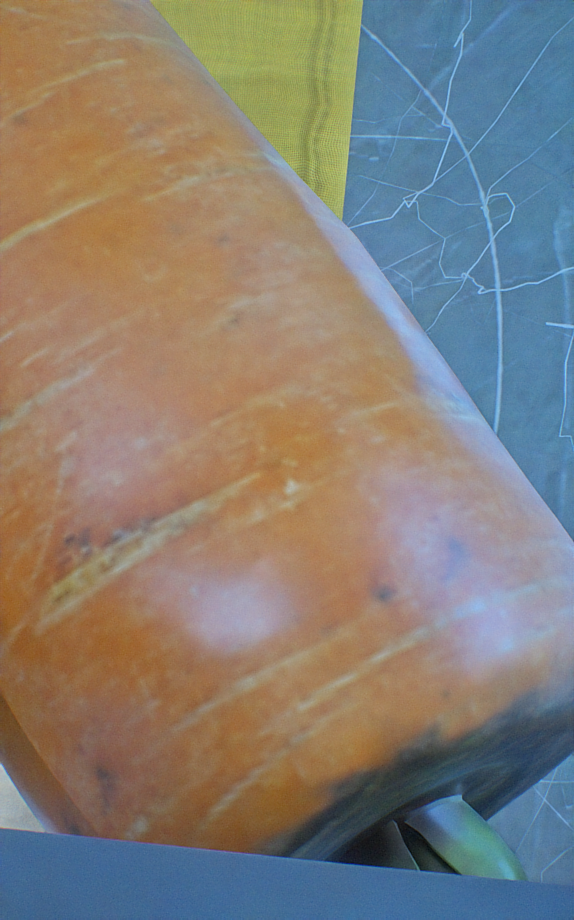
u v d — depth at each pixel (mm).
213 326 212
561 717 213
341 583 200
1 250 217
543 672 206
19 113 223
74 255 215
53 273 214
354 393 211
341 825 203
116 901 157
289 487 204
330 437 207
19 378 212
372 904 161
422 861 217
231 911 158
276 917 158
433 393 217
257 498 204
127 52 230
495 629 203
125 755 203
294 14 432
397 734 199
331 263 222
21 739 213
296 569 200
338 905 160
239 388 209
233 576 201
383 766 199
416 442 209
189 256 216
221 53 429
